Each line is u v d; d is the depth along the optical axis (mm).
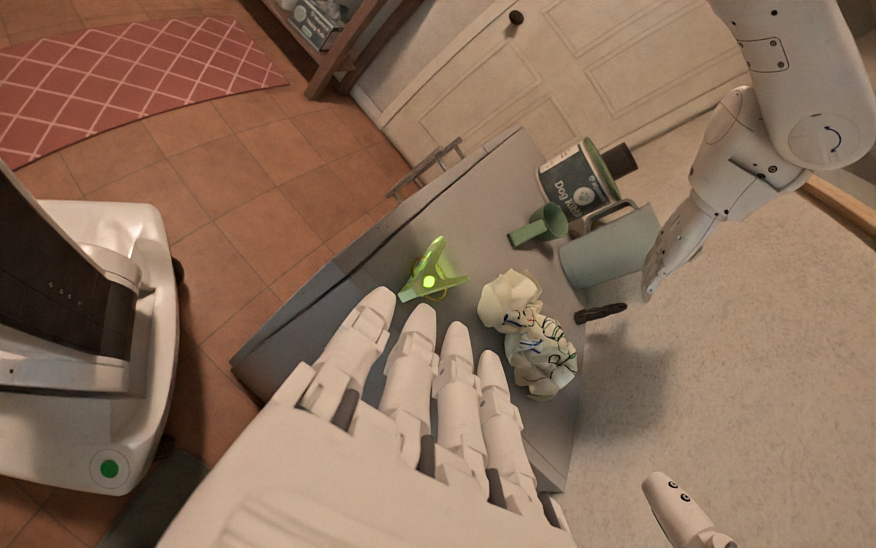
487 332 311
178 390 624
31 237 133
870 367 142
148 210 429
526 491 66
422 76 1353
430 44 1246
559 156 614
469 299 309
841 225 253
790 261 305
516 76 1197
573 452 369
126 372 295
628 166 636
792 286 281
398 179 1605
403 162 1694
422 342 105
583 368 487
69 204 316
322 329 285
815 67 82
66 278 187
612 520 257
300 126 1231
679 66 872
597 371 459
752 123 158
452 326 139
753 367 265
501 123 1366
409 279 255
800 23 72
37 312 143
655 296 490
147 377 391
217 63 975
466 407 86
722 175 206
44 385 181
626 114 1096
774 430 197
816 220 298
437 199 332
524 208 521
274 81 1185
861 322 173
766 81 116
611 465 315
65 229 306
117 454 282
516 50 1120
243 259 884
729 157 190
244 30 1126
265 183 1024
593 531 260
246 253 898
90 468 244
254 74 1110
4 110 338
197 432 620
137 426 333
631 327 479
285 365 424
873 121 72
